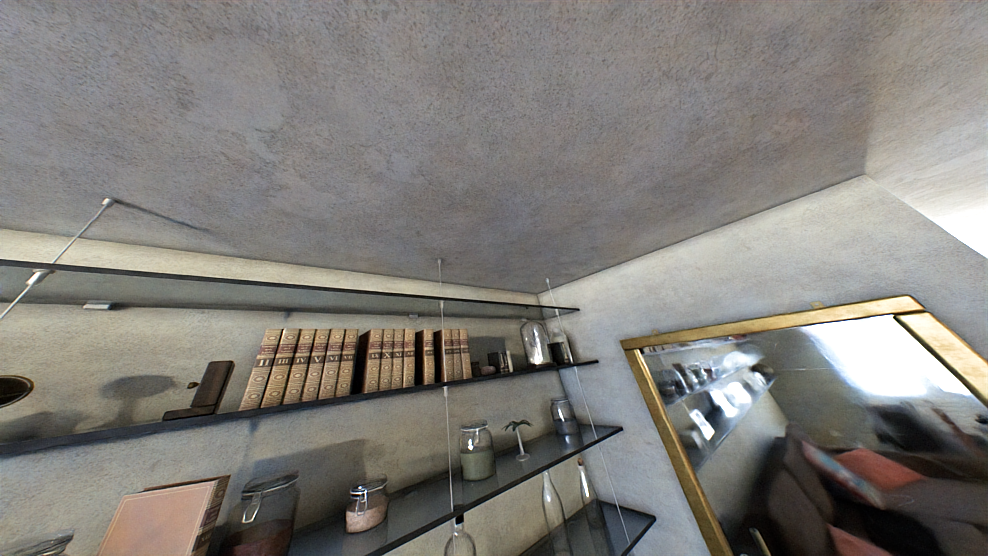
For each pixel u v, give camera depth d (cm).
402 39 32.0
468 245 85.9
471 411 94.2
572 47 34.9
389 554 63.1
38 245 55.8
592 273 130.5
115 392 52.0
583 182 62.1
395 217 66.5
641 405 101.4
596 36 34.1
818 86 44.9
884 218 69.0
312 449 64.6
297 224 64.5
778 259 82.3
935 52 41.6
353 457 68.4
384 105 39.3
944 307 59.8
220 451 56.0
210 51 30.9
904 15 36.0
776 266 82.3
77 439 35.0
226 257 74.5
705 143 54.6
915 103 51.1
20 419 45.0
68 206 50.6
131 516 39.7
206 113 37.4
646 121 47.6
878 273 67.6
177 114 37.1
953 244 60.8
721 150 57.2
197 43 30.1
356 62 33.7
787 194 78.8
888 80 45.4
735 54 38.3
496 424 97.4
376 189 56.1
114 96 34.1
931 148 65.4
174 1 26.8
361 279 95.4
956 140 63.6
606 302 122.6
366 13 29.3
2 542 39.3
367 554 45.3
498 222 74.6
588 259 111.2
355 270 94.1
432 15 30.2
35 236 56.2
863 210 71.9
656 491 91.5
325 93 36.8
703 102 45.3
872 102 49.6
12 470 42.4
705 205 79.3
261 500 46.0
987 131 61.7
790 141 57.1
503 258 99.5
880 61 41.9
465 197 62.2
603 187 64.8
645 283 111.2
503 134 46.7
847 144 60.2
